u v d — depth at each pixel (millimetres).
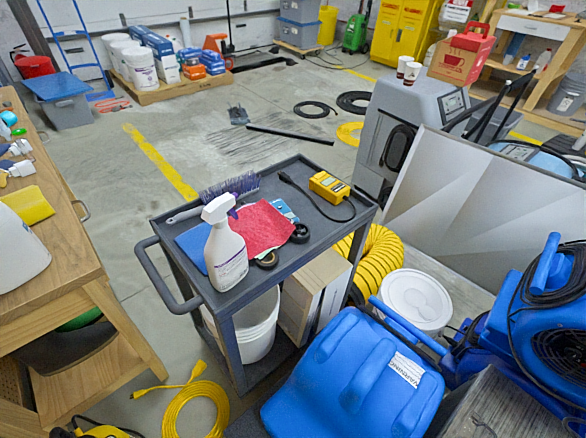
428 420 824
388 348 873
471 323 1346
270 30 5007
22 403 1163
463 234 1713
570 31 2859
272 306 1312
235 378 1025
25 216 864
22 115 1350
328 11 4891
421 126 1655
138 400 1315
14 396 1153
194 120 3164
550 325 848
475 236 1672
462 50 1666
